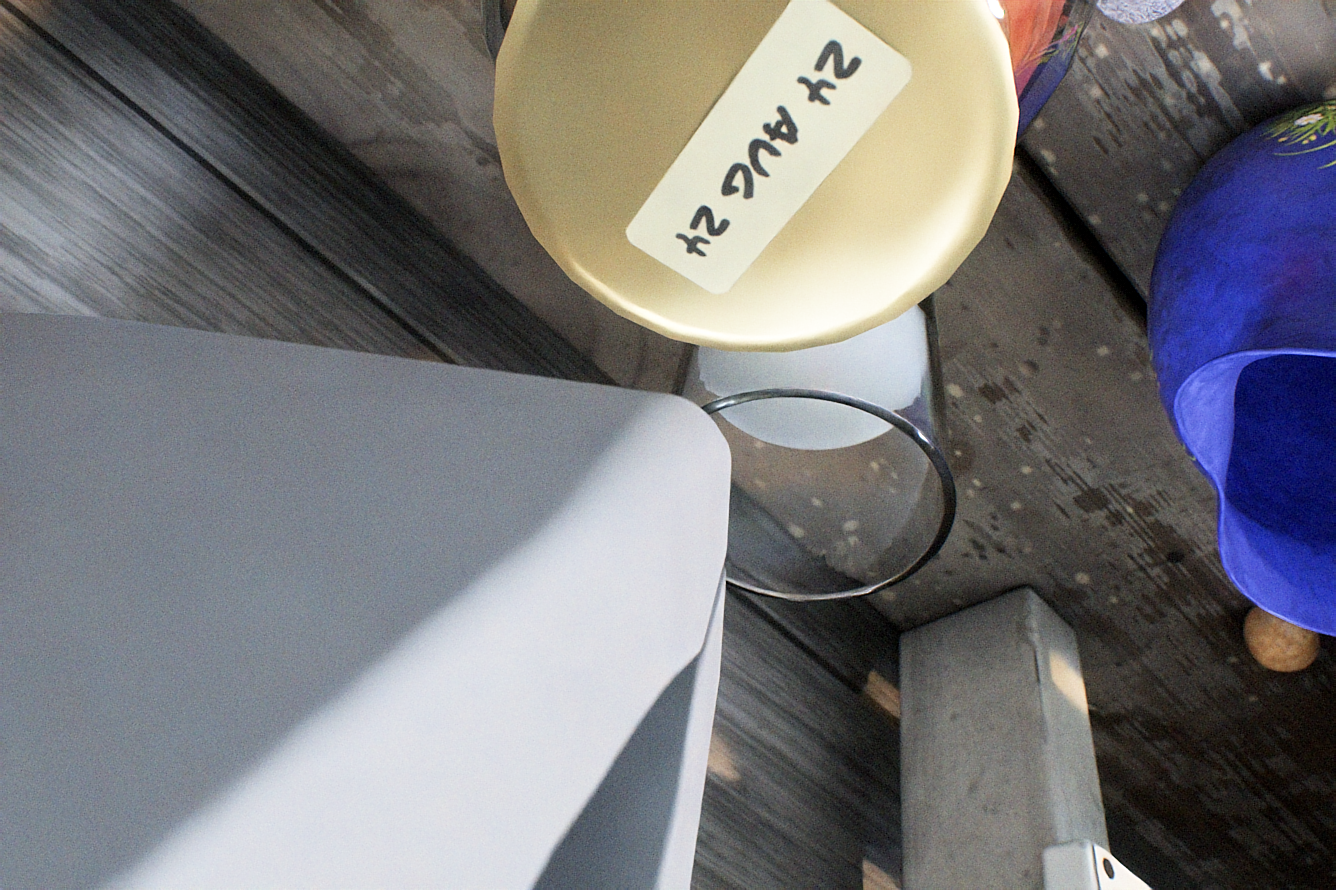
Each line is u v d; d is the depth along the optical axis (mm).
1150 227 322
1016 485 401
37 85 310
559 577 53
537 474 62
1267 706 467
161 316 306
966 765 399
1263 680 455
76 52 328
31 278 282
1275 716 470
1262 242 239
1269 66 286
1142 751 502
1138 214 320
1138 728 491
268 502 56
